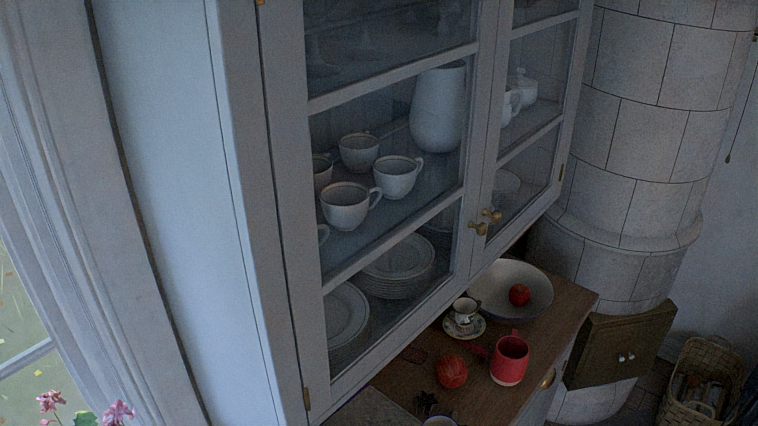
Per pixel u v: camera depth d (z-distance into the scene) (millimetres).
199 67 443
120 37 535
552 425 1994
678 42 1188
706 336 2080
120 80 580
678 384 2021
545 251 1764
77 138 611
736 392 1822
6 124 609
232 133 451
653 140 1341
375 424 1085
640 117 1327
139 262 752
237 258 551
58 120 581
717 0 1107
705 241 1933
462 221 905
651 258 1536
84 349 840
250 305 582
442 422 1006
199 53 434
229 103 435
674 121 1296
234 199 498
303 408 709
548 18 909
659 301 1688
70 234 660
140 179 664
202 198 549
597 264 1599
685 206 1457
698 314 2072
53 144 586
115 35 542
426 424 995
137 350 803
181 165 552
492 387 1174
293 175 529
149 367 834
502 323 1359
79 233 654
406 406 1132
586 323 1690
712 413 1667
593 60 1370
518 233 1181
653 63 1242
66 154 606
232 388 781
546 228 1736
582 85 1436
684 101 1261
